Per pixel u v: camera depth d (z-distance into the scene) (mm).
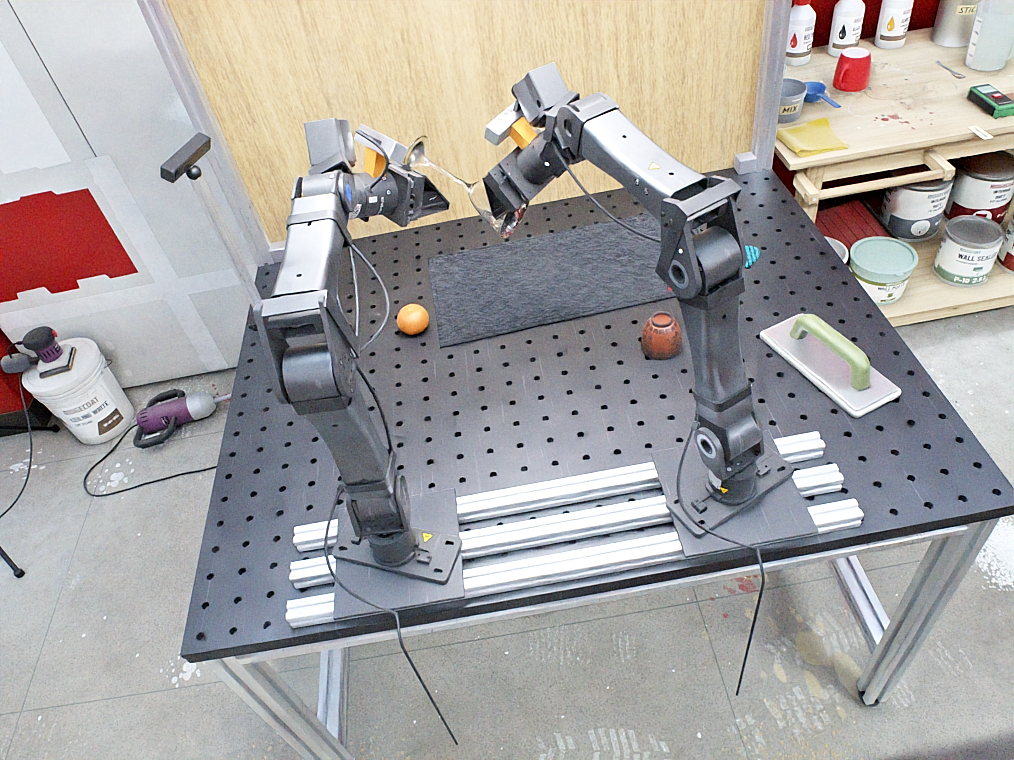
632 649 1771
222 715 1804
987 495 1043
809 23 1974
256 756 1721
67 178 2133
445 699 1753
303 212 876
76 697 1892
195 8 1369
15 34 1843
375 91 1521
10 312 2439
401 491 1001
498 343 1428
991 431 2047
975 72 1894
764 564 1088
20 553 2262
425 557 1051
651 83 1575
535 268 1571
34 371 2411
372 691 1793
